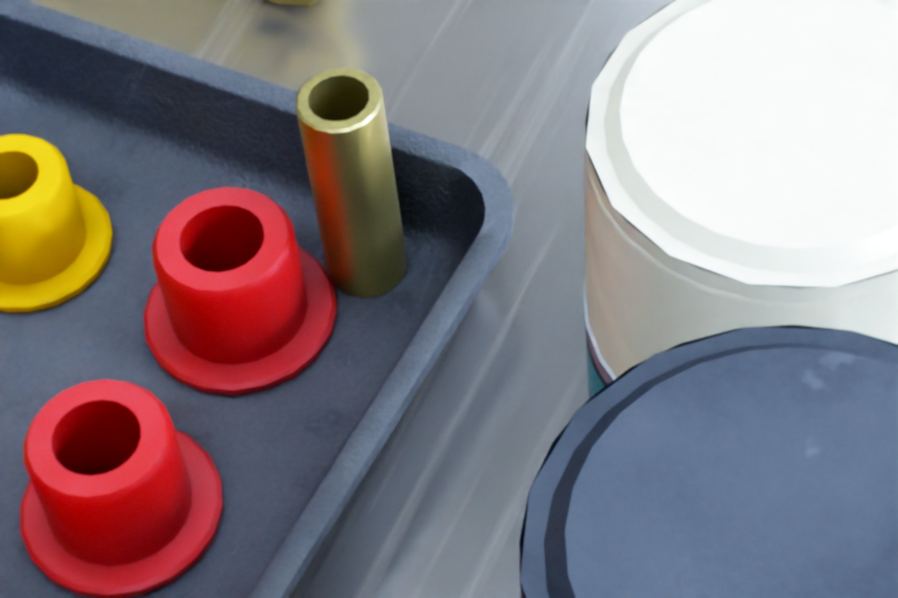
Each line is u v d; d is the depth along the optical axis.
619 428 0.266
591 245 0.355
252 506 0.545
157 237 0.555
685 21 0.352
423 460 0.553
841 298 0.325
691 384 0.269
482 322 0.577
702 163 0.335
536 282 0.583
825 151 0.335
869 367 0.268
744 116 0.340
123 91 0.611
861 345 0.274
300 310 0.567
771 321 0.330
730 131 0.338
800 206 0.329
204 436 0.558
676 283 0.332
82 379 0.571
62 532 0.527
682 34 0.351
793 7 0.352
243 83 0.592
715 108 0.341
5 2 0.618
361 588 0.533
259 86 0.591
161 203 0.604
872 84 0.342
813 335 0.275
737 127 0.339
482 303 0.581
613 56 0.353
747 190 0.331
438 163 0.571
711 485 0.260
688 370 0.270
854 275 0.324
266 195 0.601
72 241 0.585
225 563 0.536
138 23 0.651
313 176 0.548
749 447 0.263
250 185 0.603
